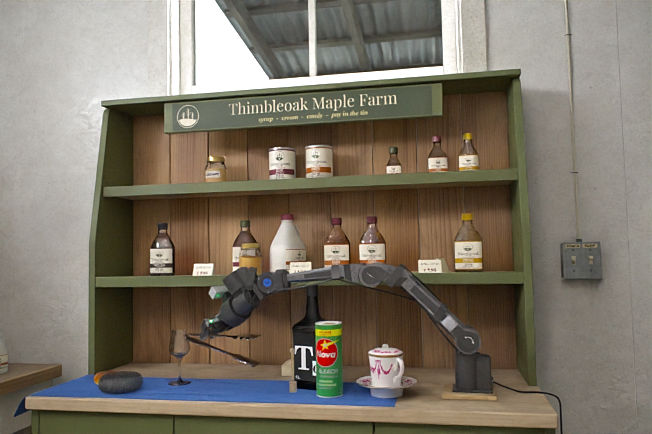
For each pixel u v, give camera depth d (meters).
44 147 2.093
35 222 2.083
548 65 1.770
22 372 1.819
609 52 1.738
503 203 1.757
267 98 1.759
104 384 1.493
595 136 1.732
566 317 1.720
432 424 1.315
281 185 1.712
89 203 2.045
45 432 1.501
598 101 1.736
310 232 1.868
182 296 1.941
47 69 2.108
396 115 1.680
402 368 1.380
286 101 1.747
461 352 1.419
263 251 1.895
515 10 1.798
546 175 1.753
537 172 1.758
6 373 1.808
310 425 1.366
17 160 2.111
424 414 1.298
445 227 1.787
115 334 1.867
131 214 1.986
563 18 1.769
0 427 1.711
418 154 1.815
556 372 1.717
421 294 1.449
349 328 1.827
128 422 1.458
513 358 1.727
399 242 1.811
